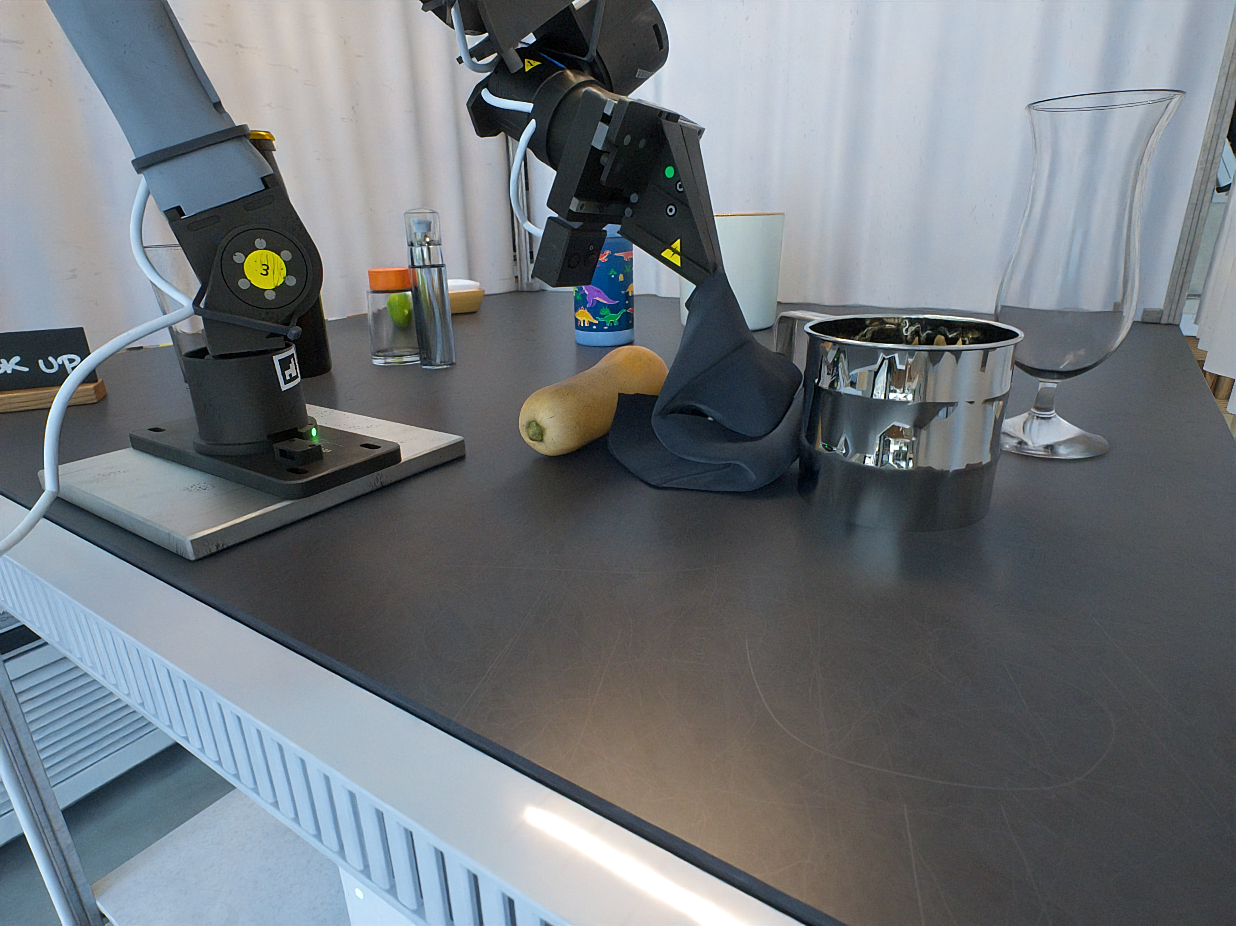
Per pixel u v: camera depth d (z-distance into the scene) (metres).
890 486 0.339
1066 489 0.389
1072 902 0.160
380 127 1.150
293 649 0.269
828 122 1.069
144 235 0.887
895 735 0.212
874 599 0.285
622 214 0.453
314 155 1.060
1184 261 0.860
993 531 0.342
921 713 0.221
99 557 0.345
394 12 1.125
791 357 0.462
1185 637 0.256
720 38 1.118
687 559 0.322
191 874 0.957
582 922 0.162
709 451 0.400
